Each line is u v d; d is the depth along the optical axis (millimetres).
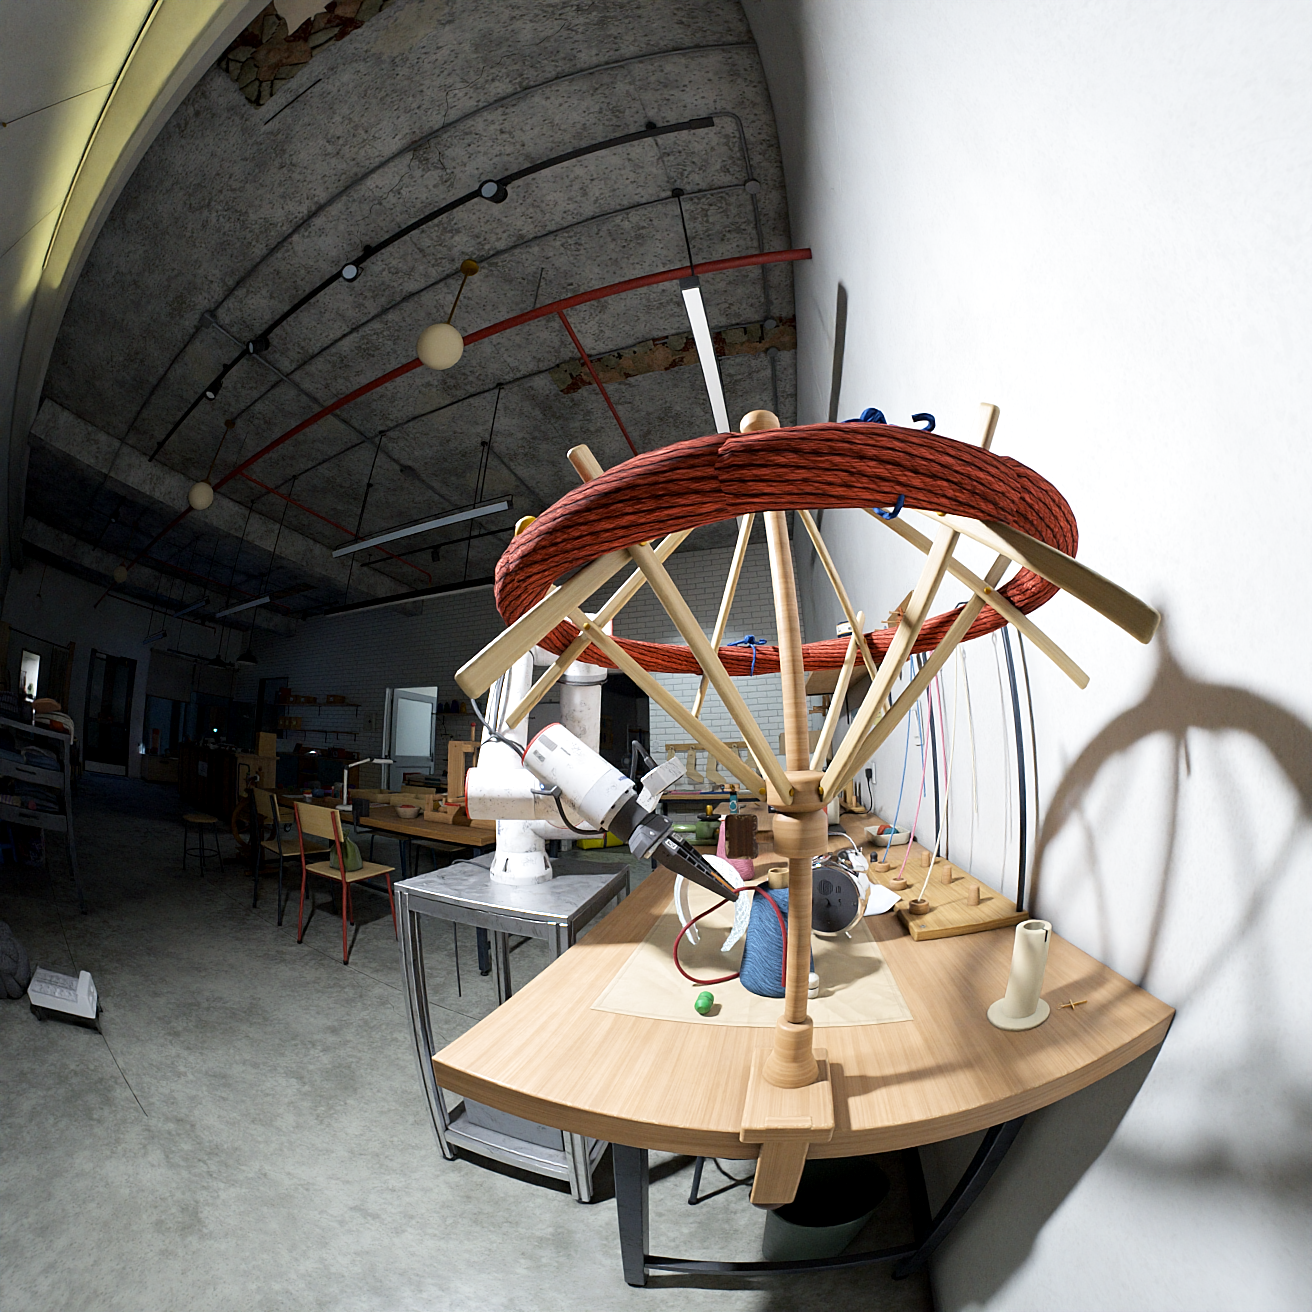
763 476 153
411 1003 757
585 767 554
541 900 810
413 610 6016
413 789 3487
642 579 397
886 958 469
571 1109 250
